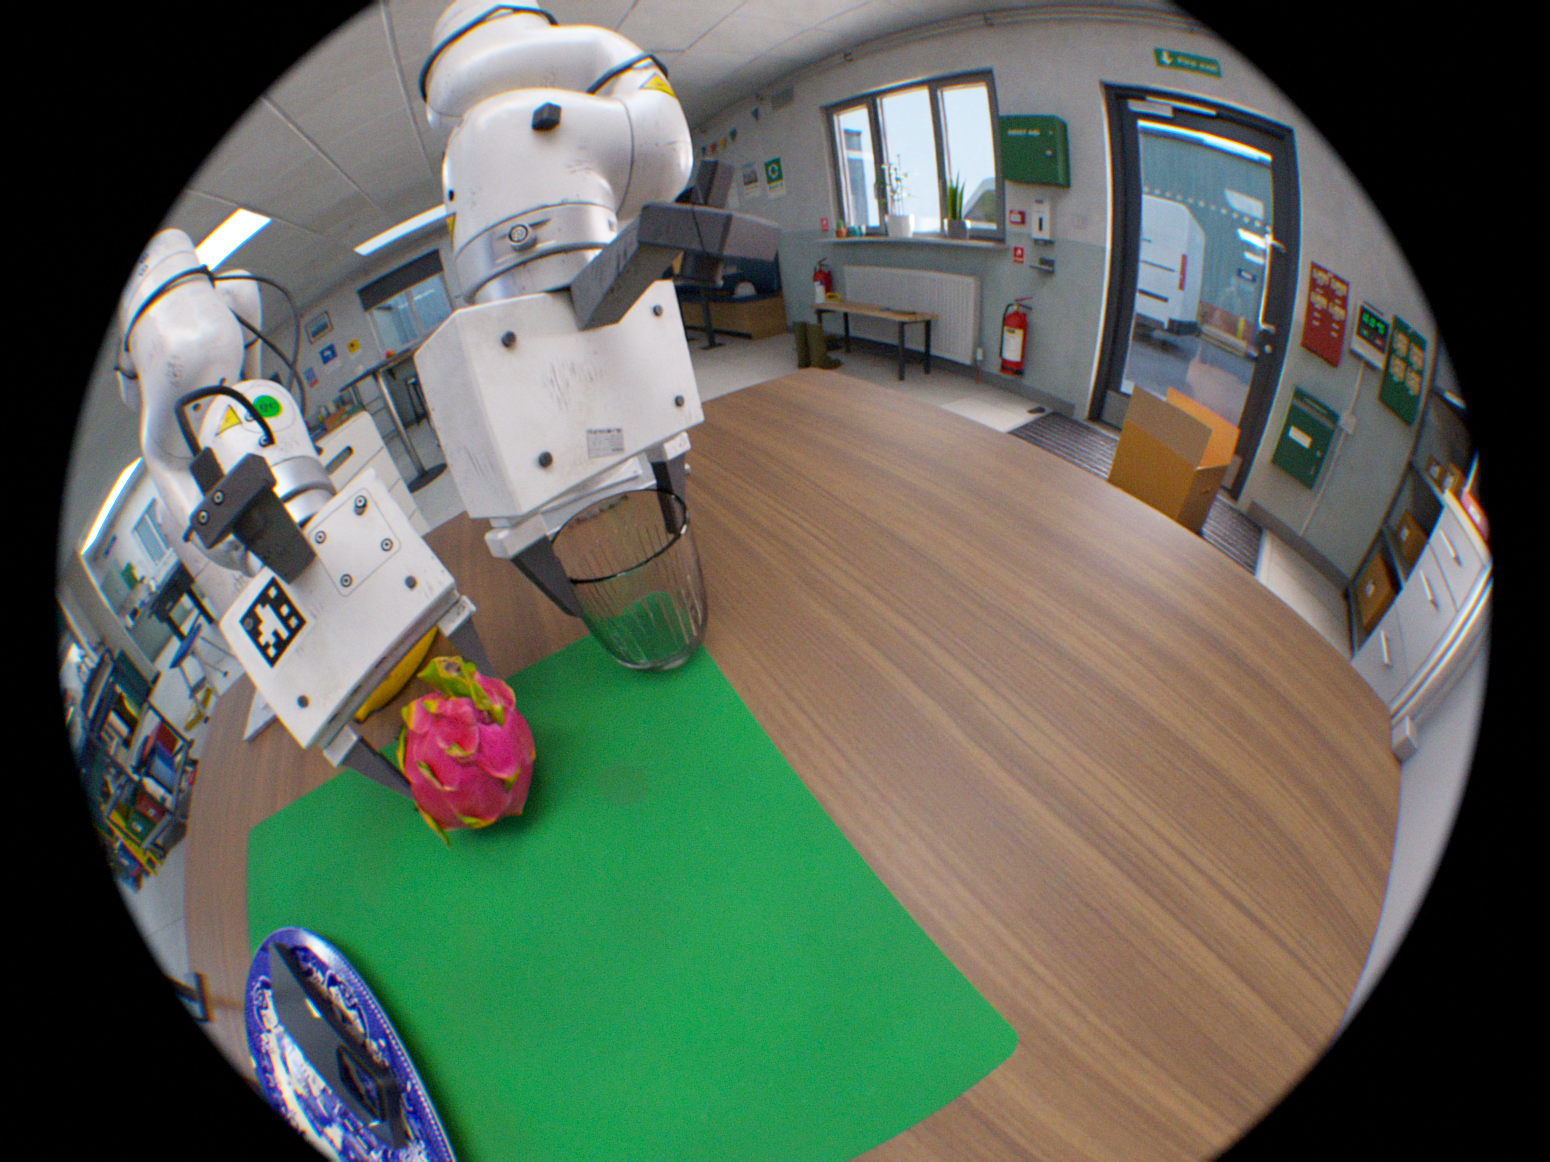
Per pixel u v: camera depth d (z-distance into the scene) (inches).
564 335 5.70
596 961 5.82
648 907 6.64
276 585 4.72
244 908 4.19
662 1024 4.96
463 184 3.60
